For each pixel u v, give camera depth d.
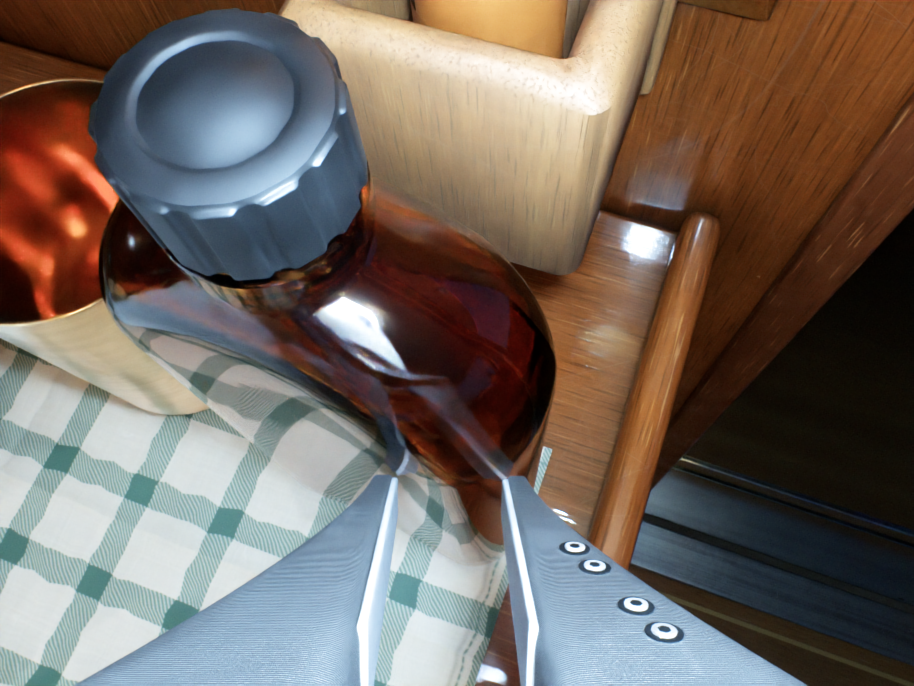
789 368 0.569
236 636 0.092
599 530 0.259
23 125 0.230
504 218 0.196
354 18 0.158
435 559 0.279
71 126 0.237
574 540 0.122
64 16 0.350
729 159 0.280
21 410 0.308
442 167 0.185
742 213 0.306
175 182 0.088
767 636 1.089
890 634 1.079
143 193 0.089
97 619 0.277
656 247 0.323
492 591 0.274
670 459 0.612
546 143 0.162
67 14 0.348
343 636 0.094
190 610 0.276
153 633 0.274
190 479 0.294
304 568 0.111
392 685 0.264
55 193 0.254
